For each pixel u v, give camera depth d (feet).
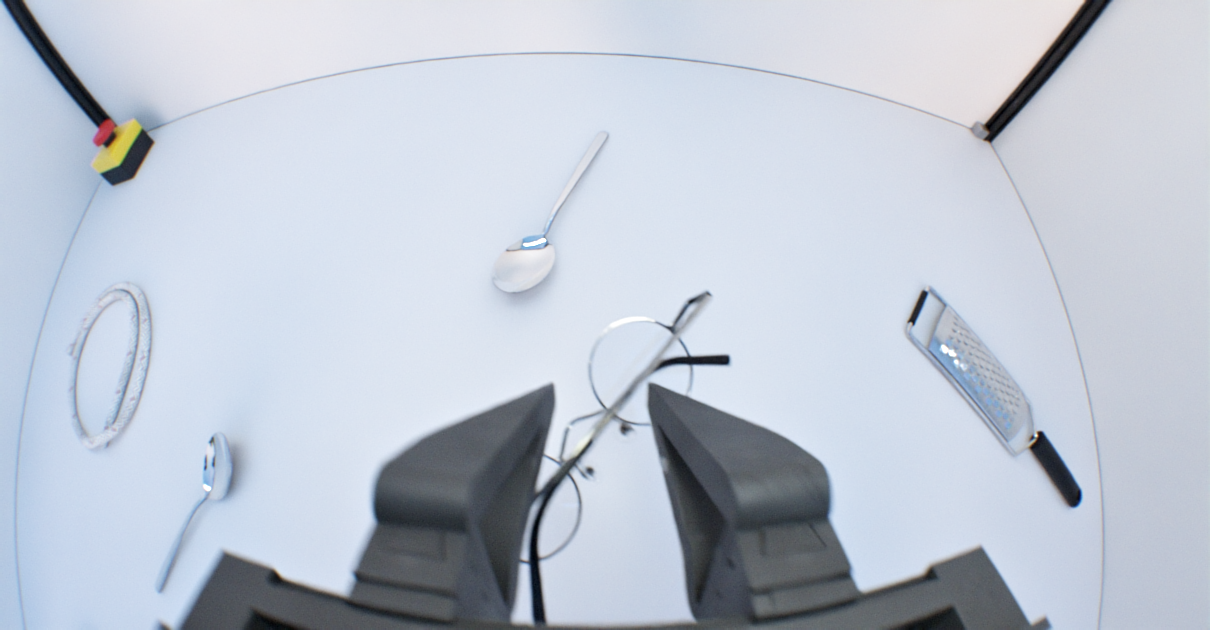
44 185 0.671
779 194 1.104
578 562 0.737
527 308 0.925
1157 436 0.590
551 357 0.888
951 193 1.209
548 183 1.058
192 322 0.841
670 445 0.397
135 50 0.758
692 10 1.126
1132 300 0.747
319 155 1.070
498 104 1.168
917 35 1.062
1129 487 0.671
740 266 1.003
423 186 1.036
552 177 1.067
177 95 1.050
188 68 0.961
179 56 0.893
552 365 0.882
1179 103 0.381
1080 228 0.975
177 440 0.719
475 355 0.877
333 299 0.900
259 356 0.830
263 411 0.783
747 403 0.877
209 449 0.694
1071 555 0.719
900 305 1.002
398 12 1.051
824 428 0.865
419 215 1.001
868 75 1.285
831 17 1.081
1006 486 0.818
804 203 1.101
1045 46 0.880
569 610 0.698
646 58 1.304
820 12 1.071
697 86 1.261
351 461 0.769
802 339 0.942
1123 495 0.690
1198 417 0.421
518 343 0.894
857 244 1.064
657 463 0.820
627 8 1.127
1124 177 0.719
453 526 0.216
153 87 0.954
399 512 0.216
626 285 0.962
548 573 0.724
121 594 0.505
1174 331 0.556
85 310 0.800
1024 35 0.883
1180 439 0.485
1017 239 1.176
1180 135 0.420
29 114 0.475
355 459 0.772
